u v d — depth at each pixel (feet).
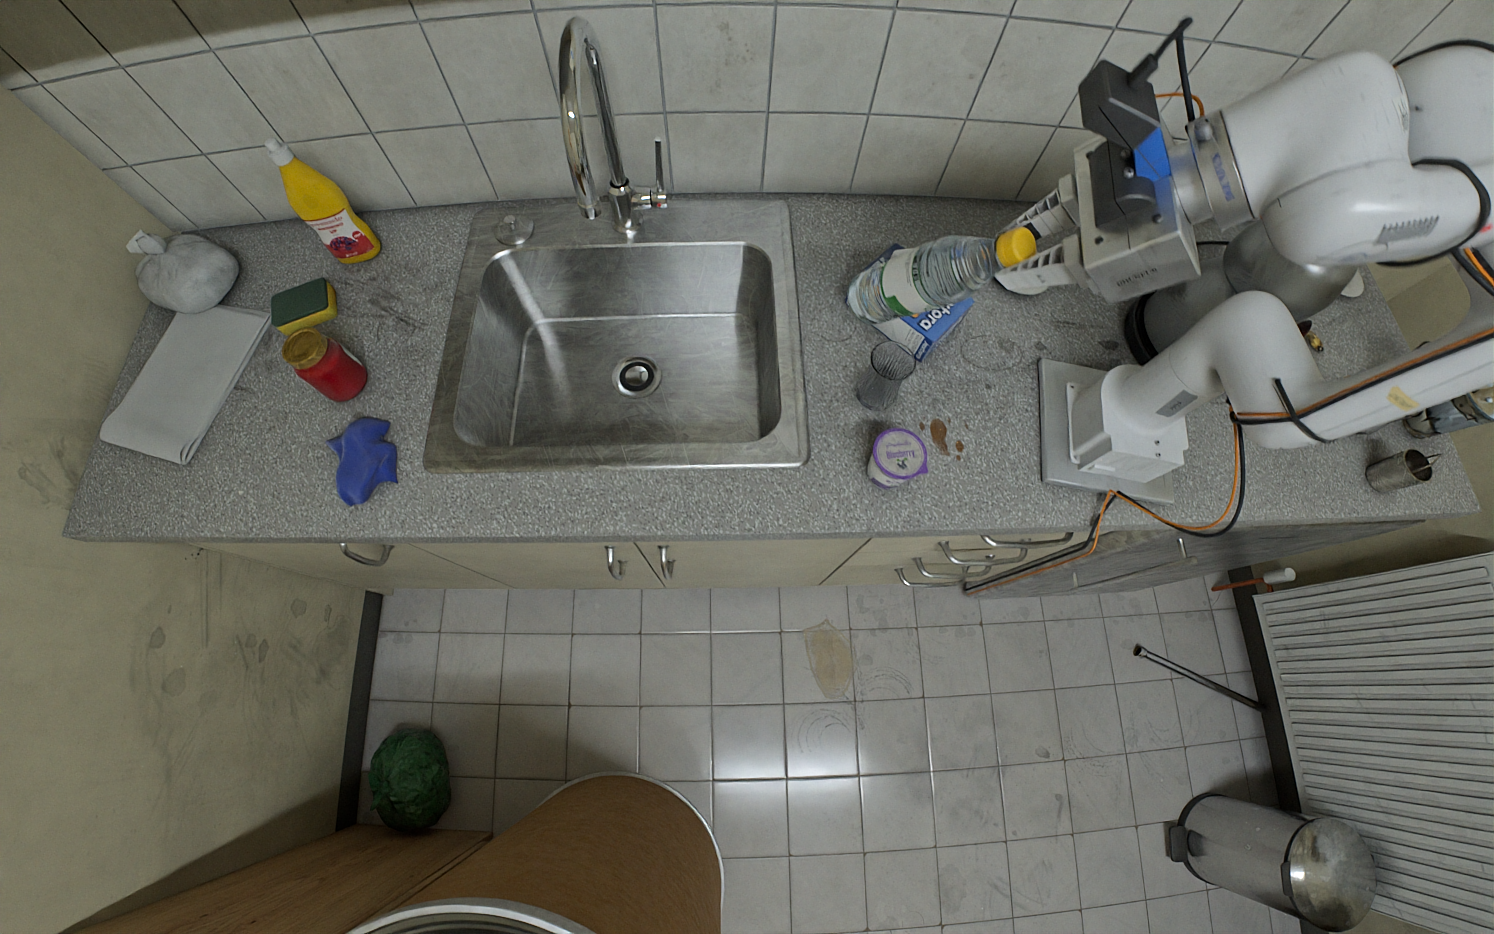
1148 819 4.470
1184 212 1.088
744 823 4.513
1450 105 0.792
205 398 2.472
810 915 4.267
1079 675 4.906
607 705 4.829
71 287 2.315
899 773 4.644
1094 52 2.092
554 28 2.036
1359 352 2.643
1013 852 4.411
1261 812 3.847
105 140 2.254
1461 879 2.782
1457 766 2.896
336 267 2.763
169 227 2.830
